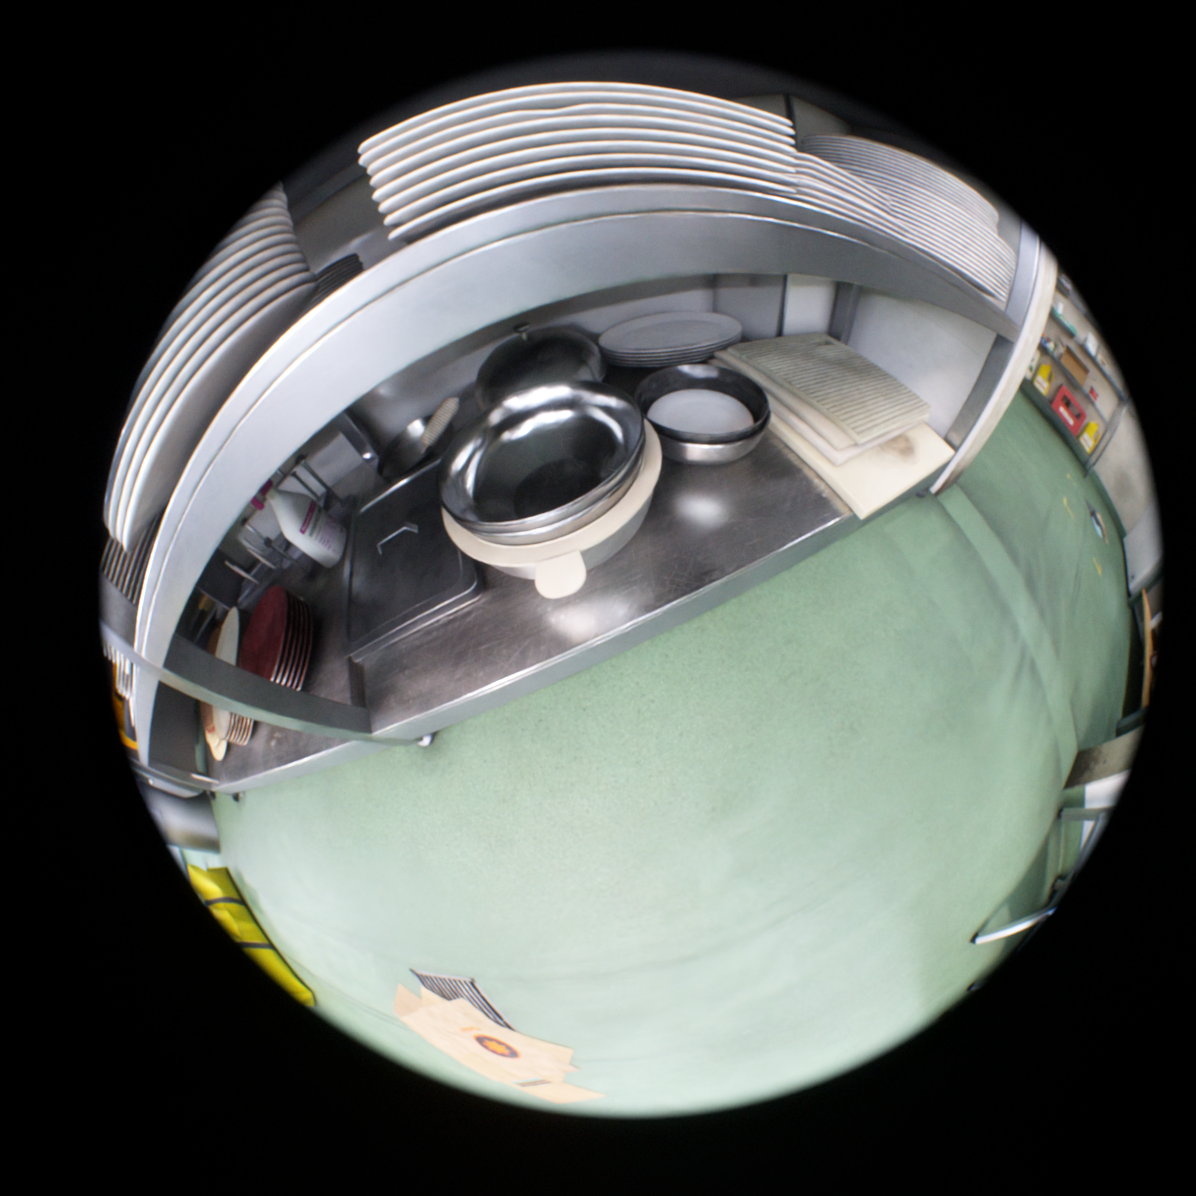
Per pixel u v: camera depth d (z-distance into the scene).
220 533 0.063
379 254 0.274
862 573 0.516
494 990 0.221
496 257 0.061
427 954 0.249
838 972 0.184
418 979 0.199
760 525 0.400
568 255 0.069
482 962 0.258
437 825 0.393
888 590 0.494
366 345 0.062
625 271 0.080
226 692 0.123
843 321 0.510
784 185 0.103
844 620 0.483
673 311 0.685
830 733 0.408
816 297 0.486
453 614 0.391
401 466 0.567
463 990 0.207
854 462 0.412
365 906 0.285
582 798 0.411
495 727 0.469
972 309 0.109
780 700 0.444
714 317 0.634
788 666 0.465
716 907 0.310
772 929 0.273
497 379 0.463
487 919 0.311
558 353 0.461
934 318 0.323
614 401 0.339
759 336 0.625
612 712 0.466
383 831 0.381
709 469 0.451
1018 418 0.763
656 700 0.468
